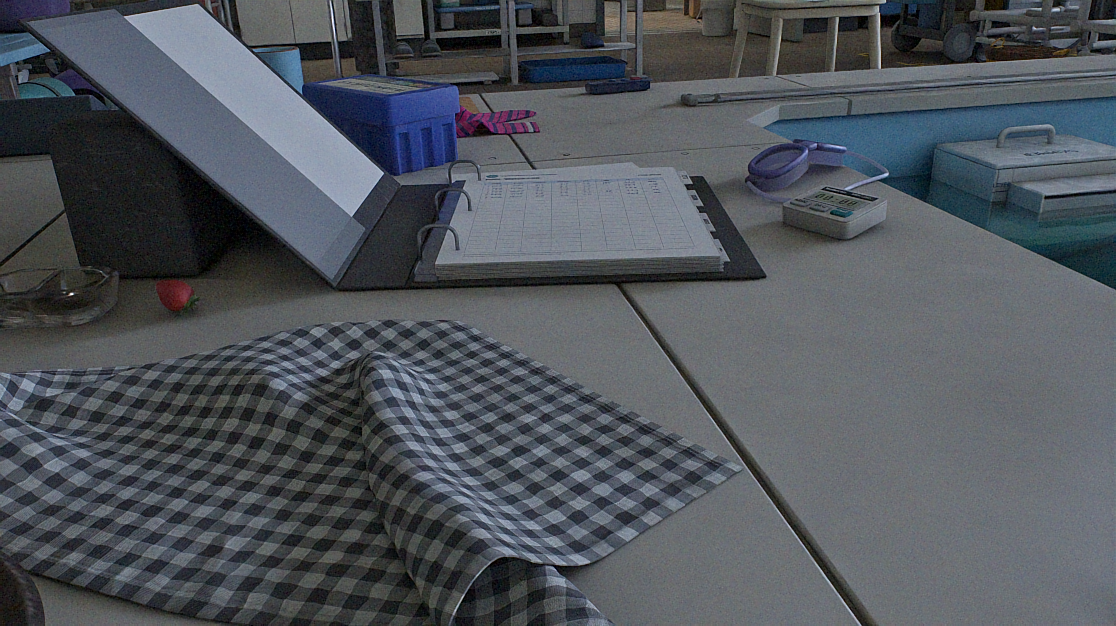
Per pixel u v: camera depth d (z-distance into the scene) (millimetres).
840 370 505
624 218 739
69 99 1117
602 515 382
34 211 885
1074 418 448
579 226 722
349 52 5693
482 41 6341
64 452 428
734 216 791
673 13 8306
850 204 737
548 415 465
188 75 705
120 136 633
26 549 370
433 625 315
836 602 330
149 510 394
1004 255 675
